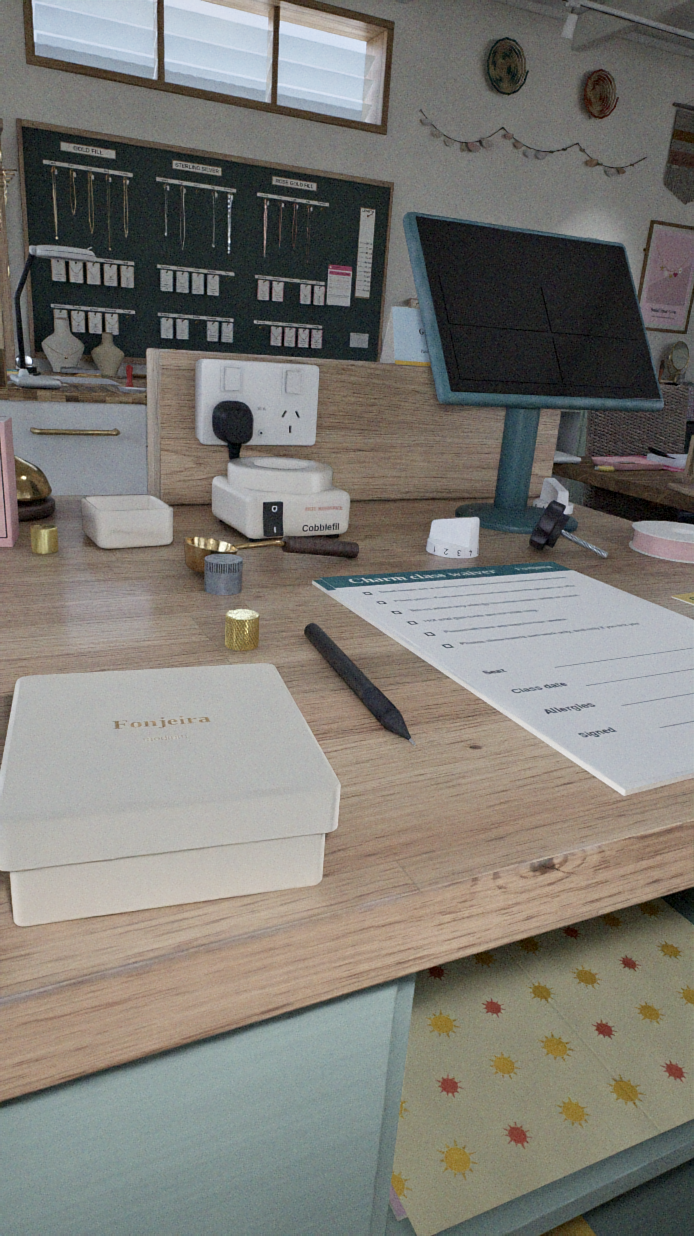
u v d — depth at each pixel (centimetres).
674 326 584.6
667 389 299.4
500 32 462.7
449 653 45.1
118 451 221.7
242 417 73.0
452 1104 52.0
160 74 404.6
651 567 68.2
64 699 28.4
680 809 31.7
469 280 73.3
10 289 366.1
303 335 466.0
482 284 73.8
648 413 297.2
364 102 464.4
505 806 31.0
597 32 463.8
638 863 30.4
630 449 296.3
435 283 71.7
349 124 442.0
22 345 213.1
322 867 25.7
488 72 459.5
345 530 69.9
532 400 73.5
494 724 37.7
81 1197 26.9
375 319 484.5
